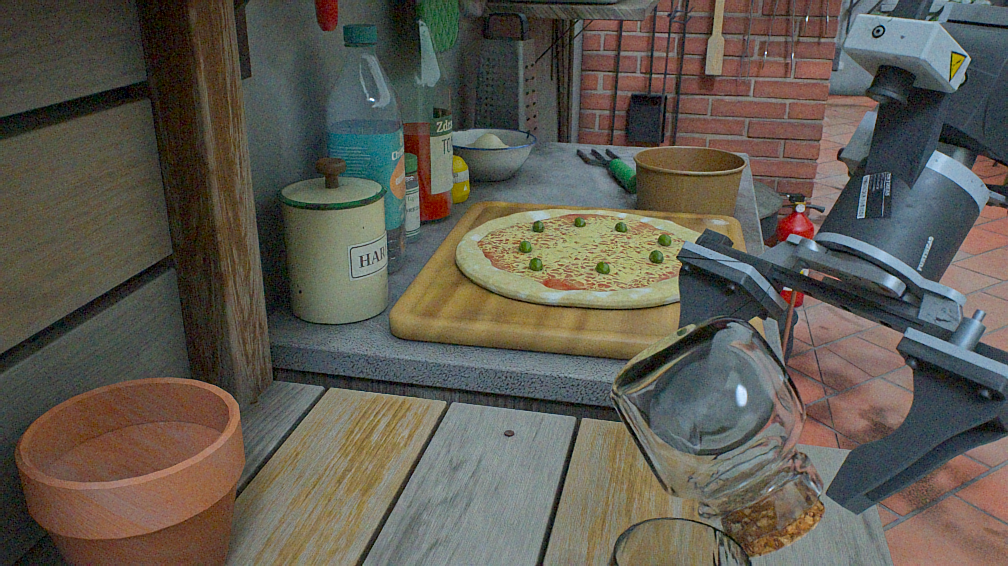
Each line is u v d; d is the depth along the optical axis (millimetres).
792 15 2863
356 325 840
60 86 525
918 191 367
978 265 3455
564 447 660
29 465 456
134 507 449
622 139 3137
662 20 2956
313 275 820
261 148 840
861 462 348
